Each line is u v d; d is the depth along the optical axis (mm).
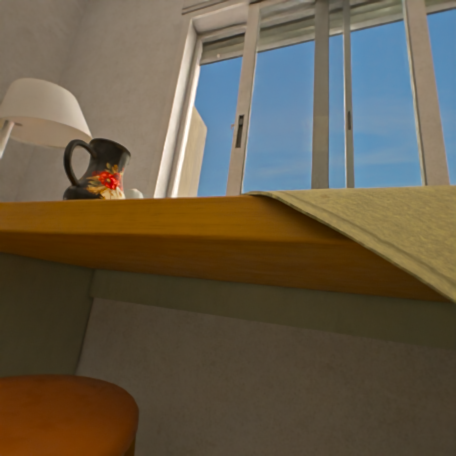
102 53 1346
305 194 175
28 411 319
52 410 328
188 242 221
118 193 402
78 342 831
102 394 391
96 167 399
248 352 674
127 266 594
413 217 144
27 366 681
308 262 249
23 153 1246
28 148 1267
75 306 817
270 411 618
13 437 264
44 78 1334
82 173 1110
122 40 1320
